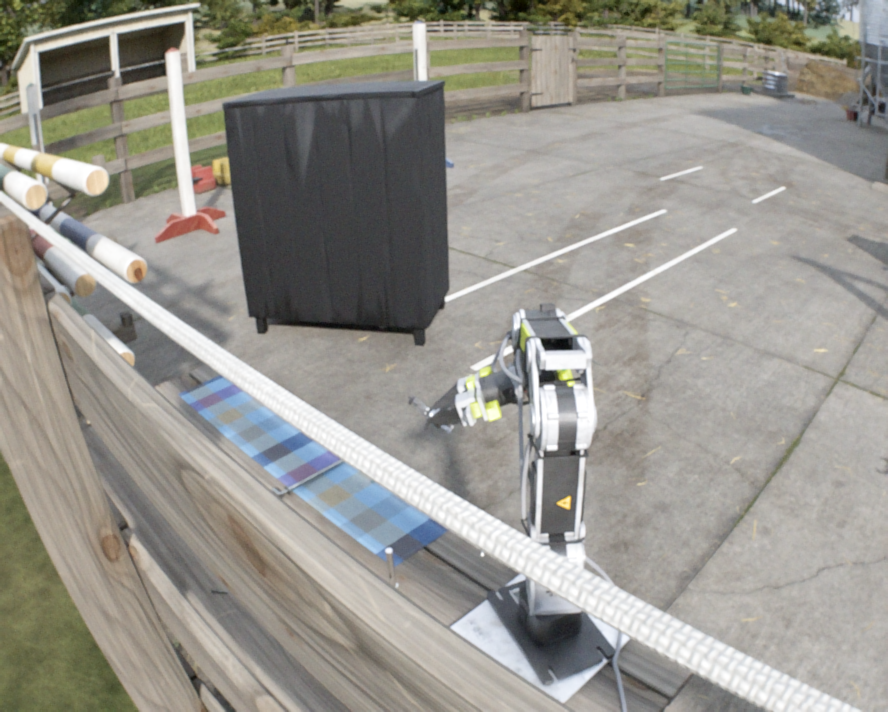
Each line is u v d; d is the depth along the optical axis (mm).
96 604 835
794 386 2879
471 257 4350
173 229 5033
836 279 4067
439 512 114
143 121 6085
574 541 939
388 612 314
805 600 1784
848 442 2475
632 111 10854
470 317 3558
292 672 970
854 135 10895
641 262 4256
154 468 517
